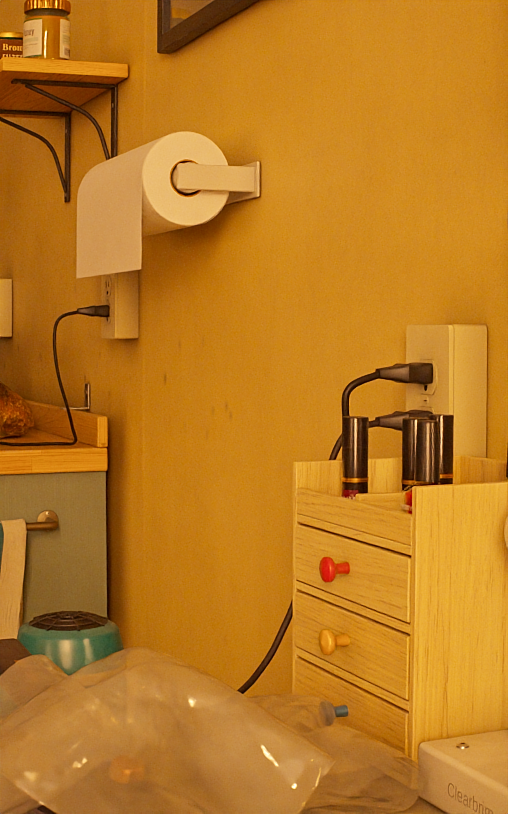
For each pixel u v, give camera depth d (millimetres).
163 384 1827
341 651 904
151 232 1601
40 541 1955
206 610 1690
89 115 1995
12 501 1936
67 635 978
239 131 1557
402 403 1211
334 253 1332
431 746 806
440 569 821
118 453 2029
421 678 820
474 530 829
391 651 841
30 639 983
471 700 836
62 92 2063
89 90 2049
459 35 1102
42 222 2456
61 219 2326
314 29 1362
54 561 1965
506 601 842
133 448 1958
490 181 1066
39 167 2474
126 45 1963
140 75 1900
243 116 1545
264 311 1499
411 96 1181
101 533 1991
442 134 1133
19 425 2140
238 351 1573
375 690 863
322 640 888
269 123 1475
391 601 840
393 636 838
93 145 2132
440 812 791
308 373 1395
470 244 1097
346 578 895
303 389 1407
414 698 818
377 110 1241
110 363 2059
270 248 1480
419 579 815
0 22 2805
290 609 1066
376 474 993
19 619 1882
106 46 2059
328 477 977
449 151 1124
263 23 1485
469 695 835
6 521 1881
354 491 952
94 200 1649
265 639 1516
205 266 1669
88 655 978
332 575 881
